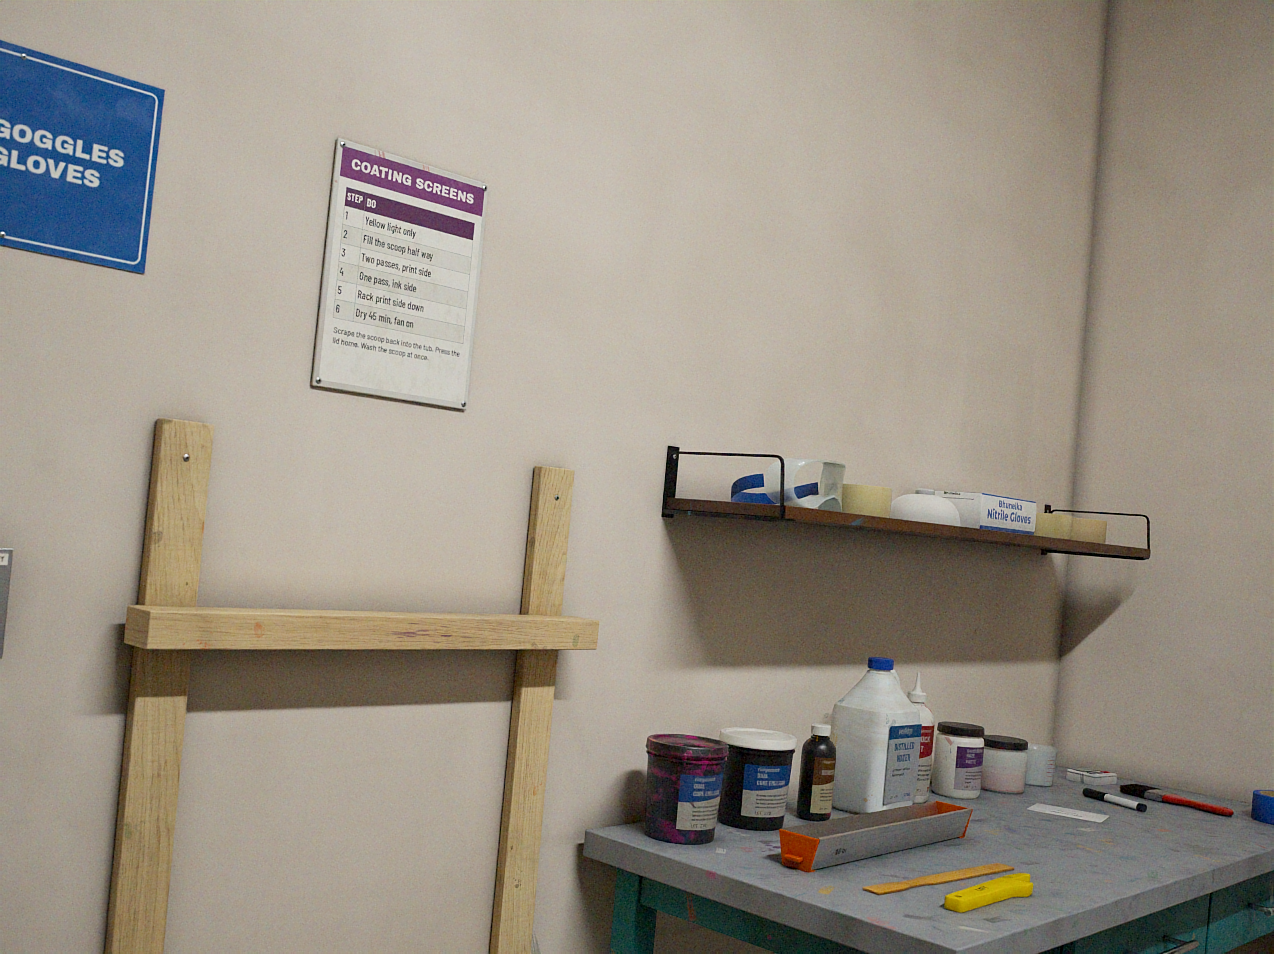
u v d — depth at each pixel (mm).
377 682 1652
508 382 1782
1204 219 2777
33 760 1355
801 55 2197
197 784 1485
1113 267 2910
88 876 1400
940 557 2555
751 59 2108
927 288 2488
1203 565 2715
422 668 1700
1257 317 2683
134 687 1414
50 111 1340
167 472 1426
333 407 1592
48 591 1360
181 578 1442
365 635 1548
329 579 1597
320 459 1582
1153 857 2021
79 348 1373
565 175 1840
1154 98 2876
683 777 1843
